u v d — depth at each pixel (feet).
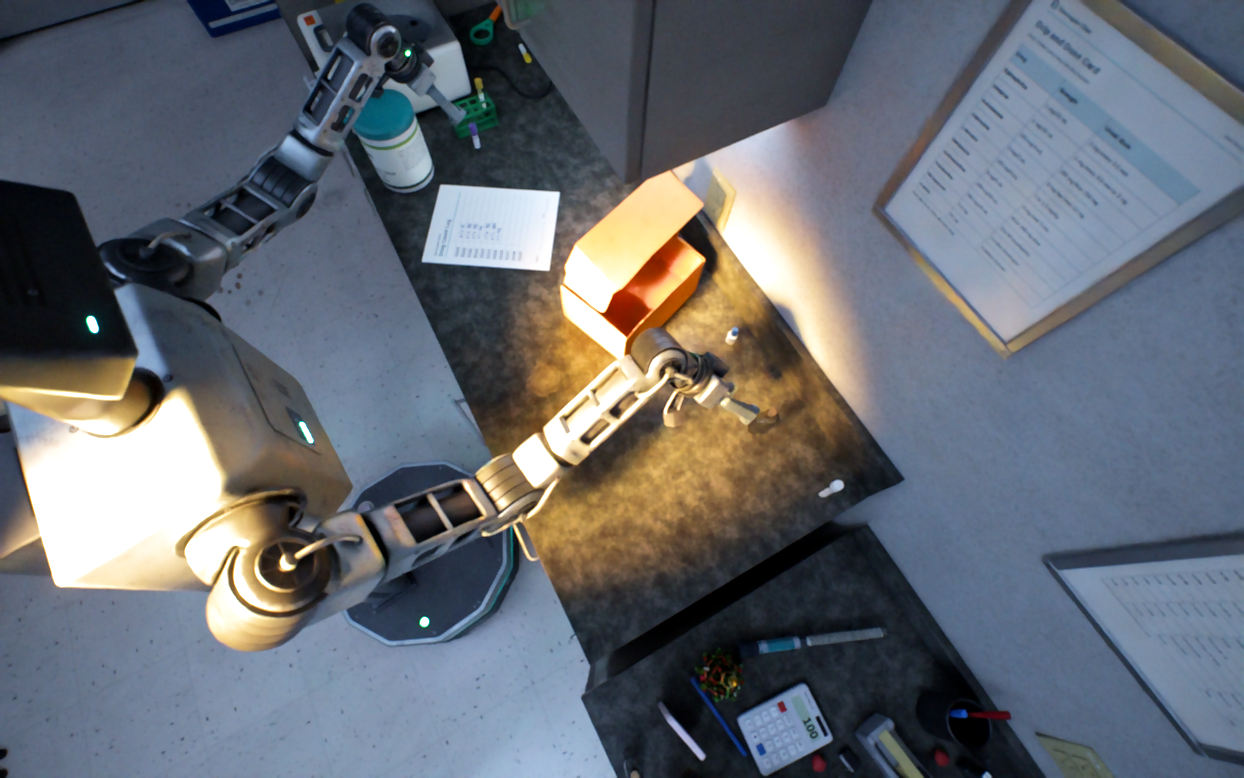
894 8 1.874
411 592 5.015
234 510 1.823
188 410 1.822
